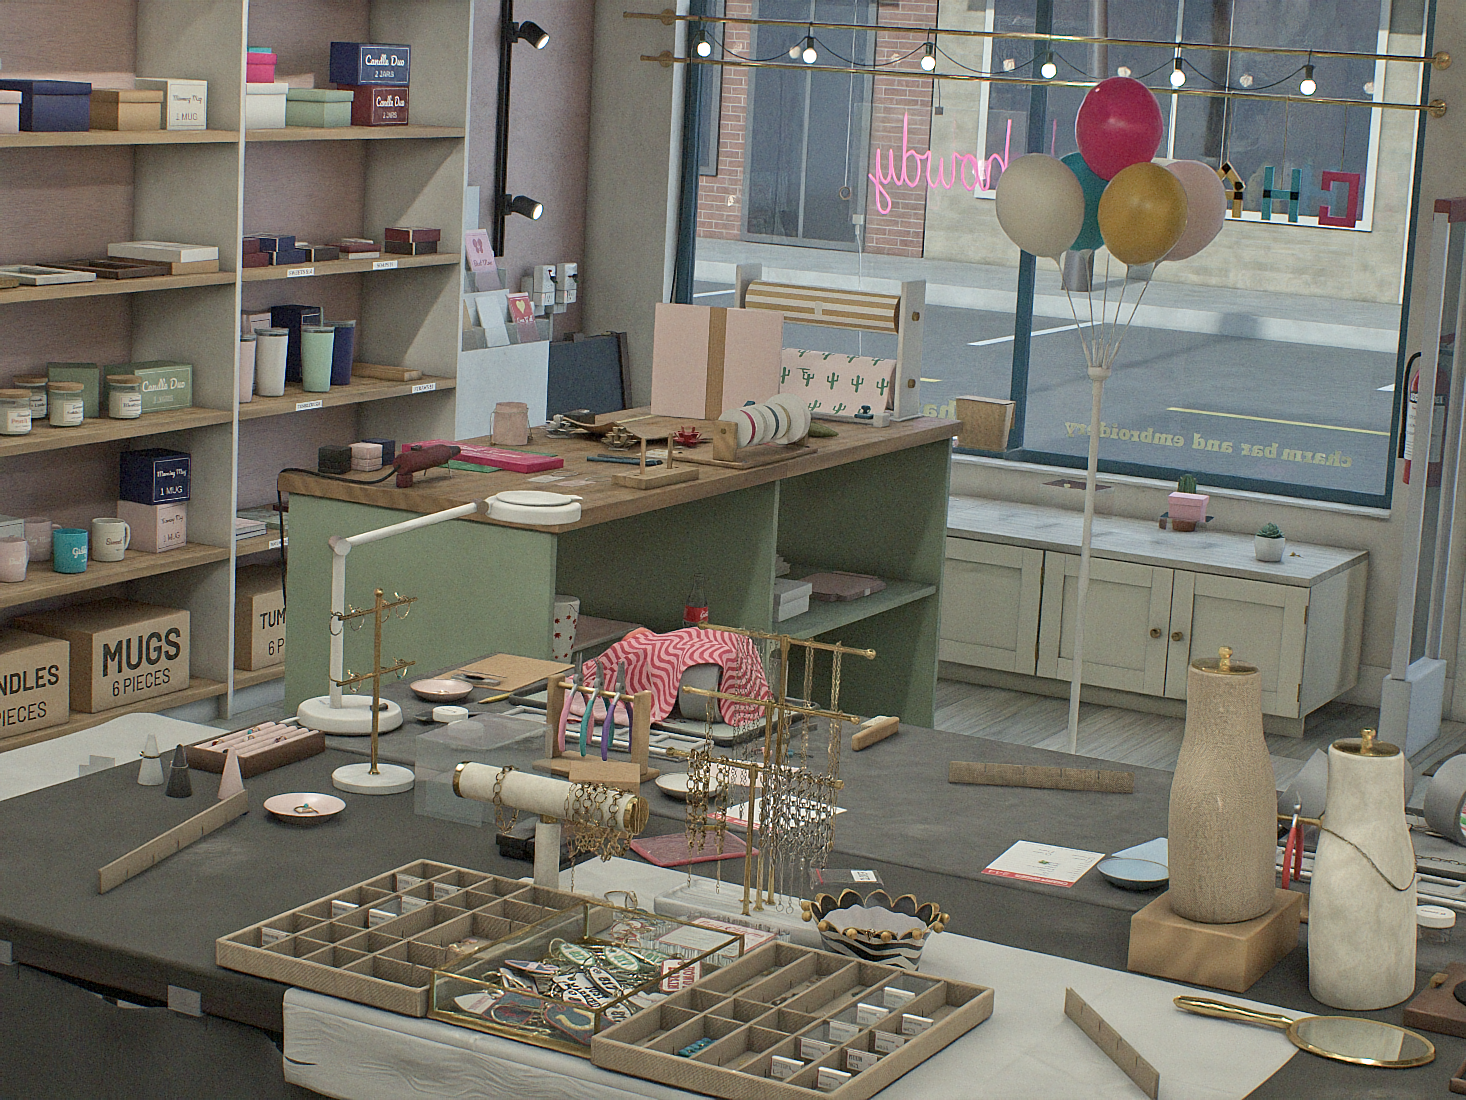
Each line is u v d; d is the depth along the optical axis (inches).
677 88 354.28
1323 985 112.08
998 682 321.05
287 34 303.23
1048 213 259.61
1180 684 308.43
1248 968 113.51
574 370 348.70
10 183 269.52
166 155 282.55
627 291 360.35
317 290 313.90
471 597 212.75
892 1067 101.24
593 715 142.25
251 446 307.31
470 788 120.56
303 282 311.50
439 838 128.81
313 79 308.22
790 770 116.07
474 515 211.15
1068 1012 109.63
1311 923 112.12
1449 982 113.53
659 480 221.94
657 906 119.21
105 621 276.47
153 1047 112.56
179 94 274.62
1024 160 261.13
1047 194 259.36
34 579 265.45
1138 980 114.34
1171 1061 105.41
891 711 275.49
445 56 311.58
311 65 307.58
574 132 356.75
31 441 258.07
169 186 282.88
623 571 247.01
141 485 280.43
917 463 270.59
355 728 145.38
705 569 243.03
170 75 280.98
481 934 114.76
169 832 123.73
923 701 273.68
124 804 131.40
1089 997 112.00
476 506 148.30
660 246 357.17
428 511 213.10
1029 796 141.04
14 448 255.81
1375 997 111.94
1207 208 263.95
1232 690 114.30
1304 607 300.53
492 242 343.92
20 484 276.30
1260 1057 106.27
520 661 163.76
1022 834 134.29
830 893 123.77
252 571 304.10
